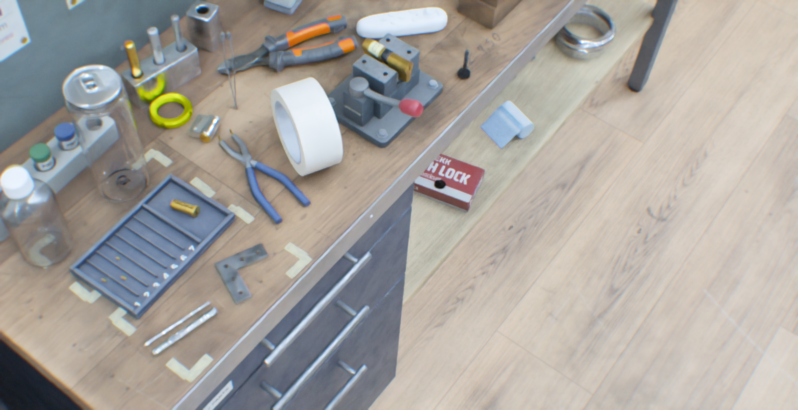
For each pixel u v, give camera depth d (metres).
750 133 2.365
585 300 2.057
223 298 1.046
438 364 1.953
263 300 1.046
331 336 1.370
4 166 1.145
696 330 2.022
